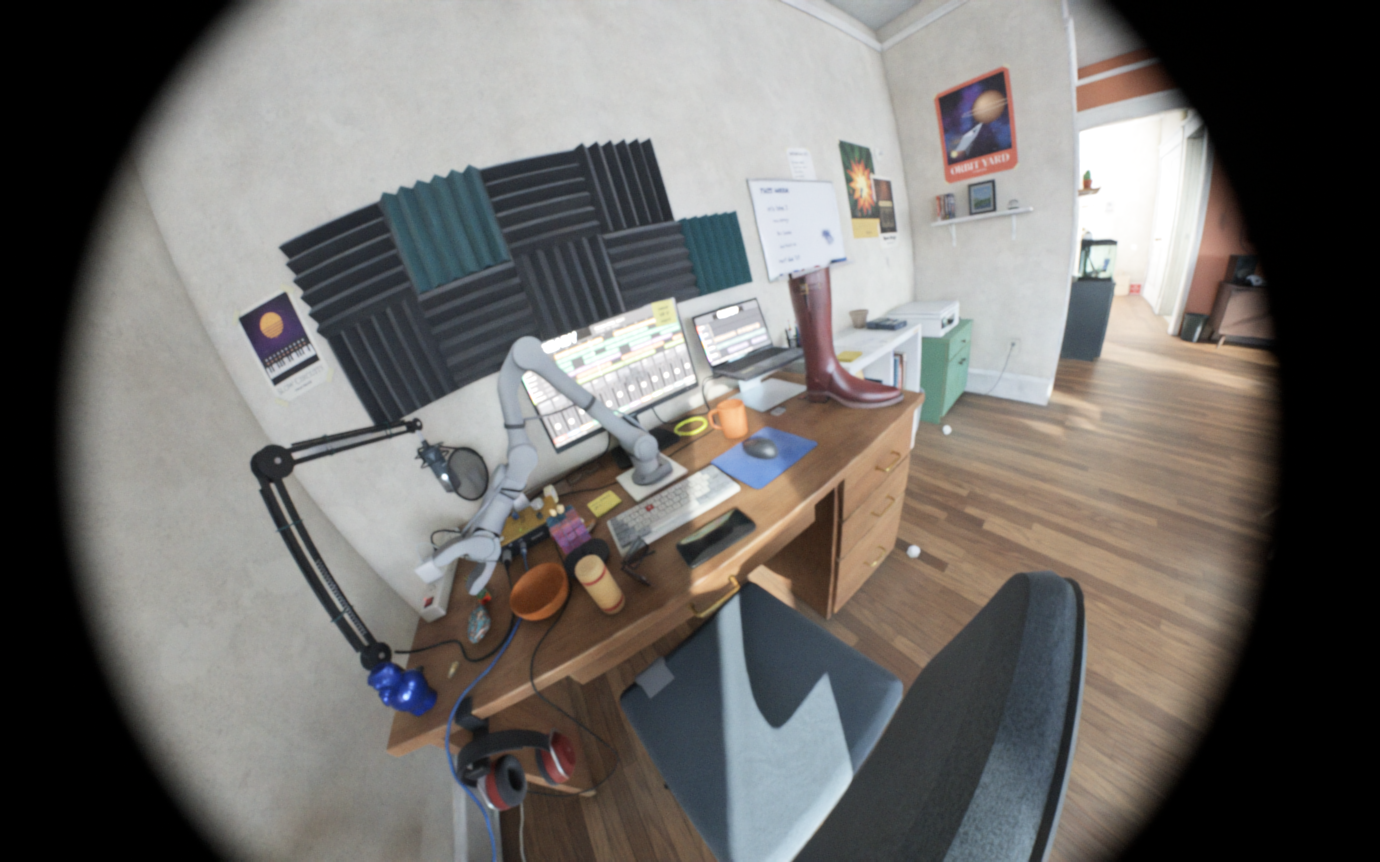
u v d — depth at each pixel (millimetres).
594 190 787
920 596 871
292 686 352
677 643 1055
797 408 910
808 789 317
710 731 443
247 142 328
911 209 1633
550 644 427
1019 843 51
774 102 981
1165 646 325
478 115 593
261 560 418
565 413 838
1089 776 261
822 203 1243
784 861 247
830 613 934
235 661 273
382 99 461
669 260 977
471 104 573
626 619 441
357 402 670
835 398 842
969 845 61
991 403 1620
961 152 1178
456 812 491
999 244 1271
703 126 894
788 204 1154
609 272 883
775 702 457
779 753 378
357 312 588
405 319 669
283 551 486
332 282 532
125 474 192
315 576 310
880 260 1601
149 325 259
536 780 496
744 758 387
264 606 380
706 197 991
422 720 325
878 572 1025
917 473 1387
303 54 314
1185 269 1016
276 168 391
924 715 191
